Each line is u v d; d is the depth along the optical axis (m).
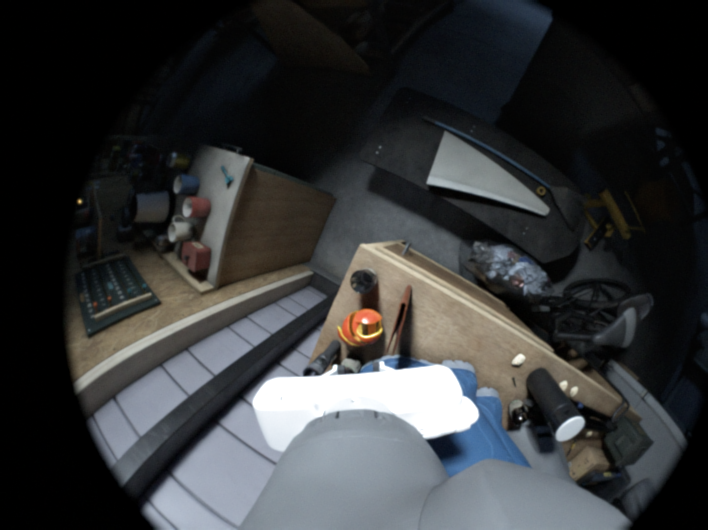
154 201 0.527
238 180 0.578
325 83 1.141
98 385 0.155
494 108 1.061
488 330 0.478
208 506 0.222
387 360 0.513
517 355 0.485
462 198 1.007
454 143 0.927
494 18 0.677
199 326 0.572
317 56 0.921
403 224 1.391
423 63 1.013
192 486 0.232
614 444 0.446
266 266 1.042
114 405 0.198
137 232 0.627
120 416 0.197
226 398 0.464
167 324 0.456
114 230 0.486
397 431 0.101
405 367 0.482
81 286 0.192
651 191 0.761
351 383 0.203
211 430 0.391
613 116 0.358
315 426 0.103
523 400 0.487
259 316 0.903
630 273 1.174
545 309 1.396
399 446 0.088
